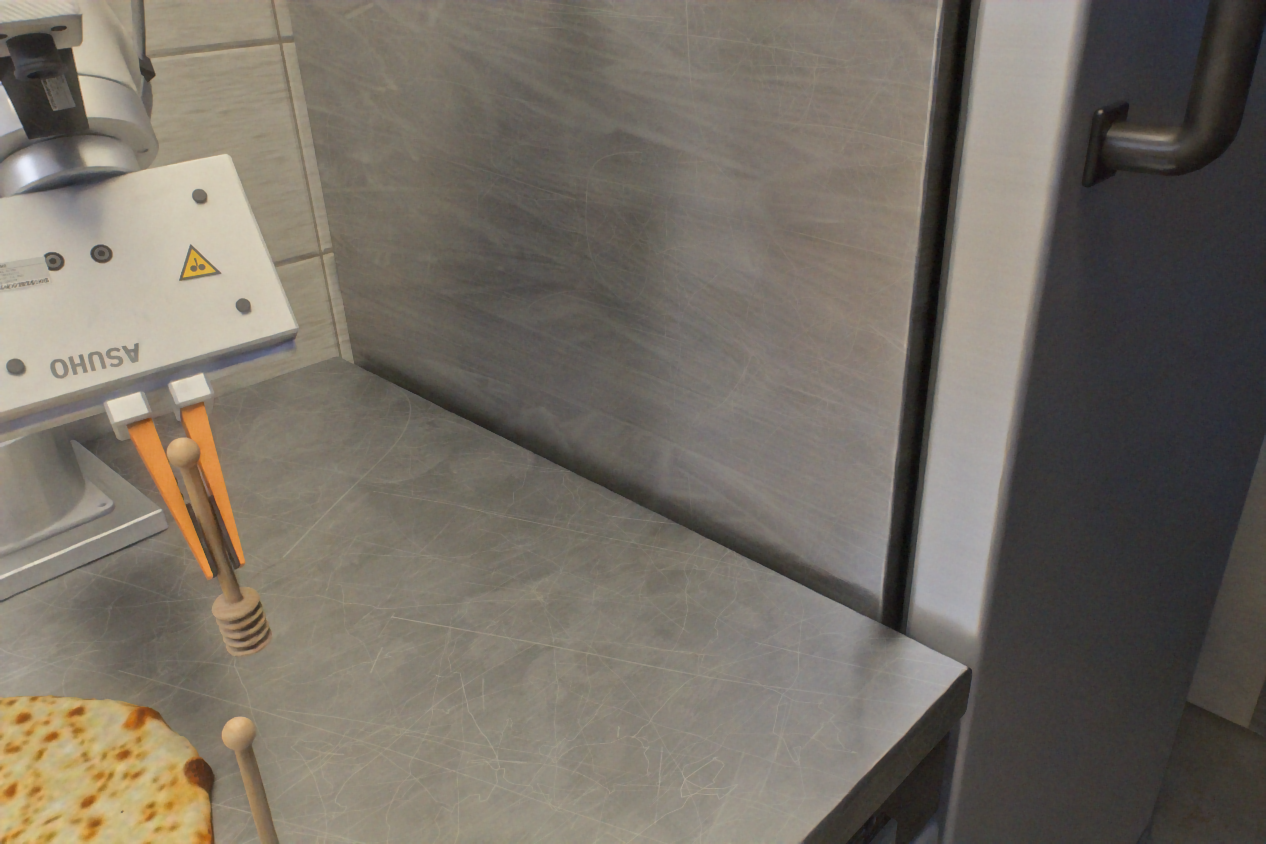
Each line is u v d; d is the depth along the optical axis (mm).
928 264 504
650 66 576
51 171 392
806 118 512
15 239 390
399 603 617
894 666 547
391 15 743
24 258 390
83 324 393
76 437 856
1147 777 1153
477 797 476
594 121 626
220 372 424
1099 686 810
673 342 647
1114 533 693
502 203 727
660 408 680
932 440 530
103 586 646
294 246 948
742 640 572
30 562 644
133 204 411
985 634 554
